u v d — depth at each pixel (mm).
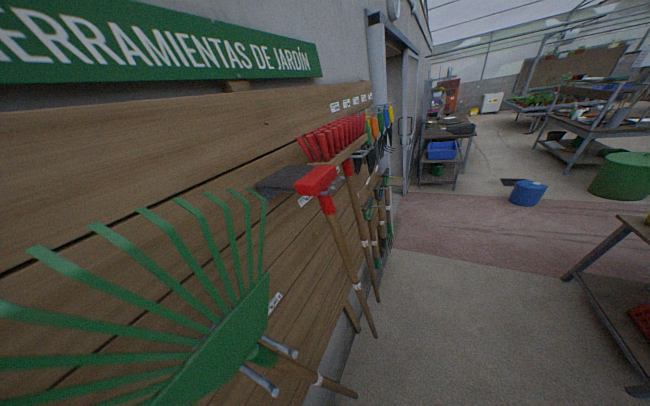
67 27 185
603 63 5420
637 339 1007
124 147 220
